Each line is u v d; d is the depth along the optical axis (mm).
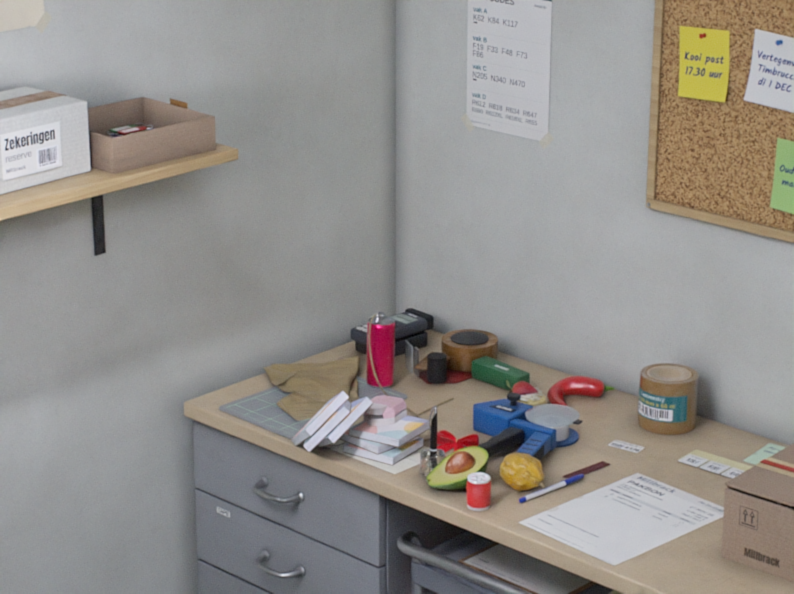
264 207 3970
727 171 3629
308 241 4082
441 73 4070
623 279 3866
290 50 3928
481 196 4072
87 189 3315
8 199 3244
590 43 3789
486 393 3906
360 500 3609
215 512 3914
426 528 3687
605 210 3857
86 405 3750
